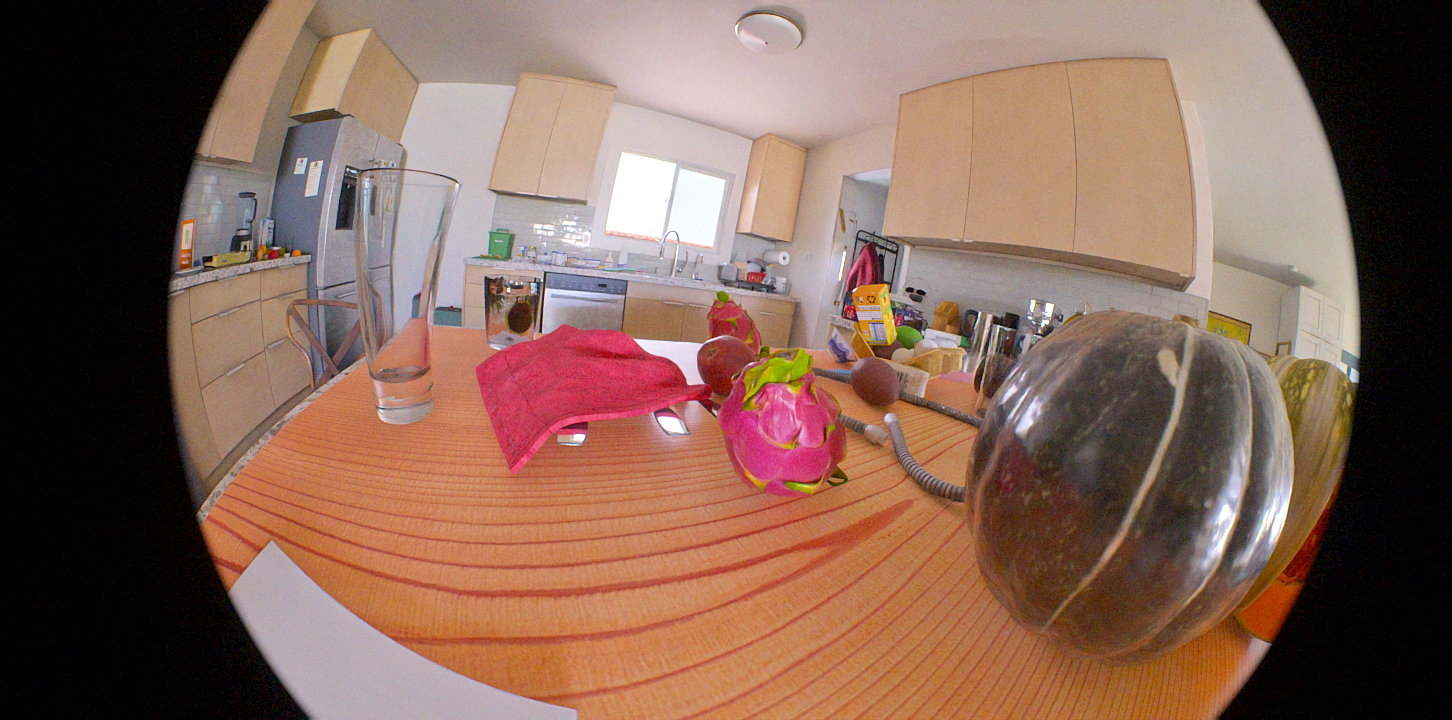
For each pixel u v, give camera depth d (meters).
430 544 0.087
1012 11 0.728
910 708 0.066
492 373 0.261
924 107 1.604
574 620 0.089
